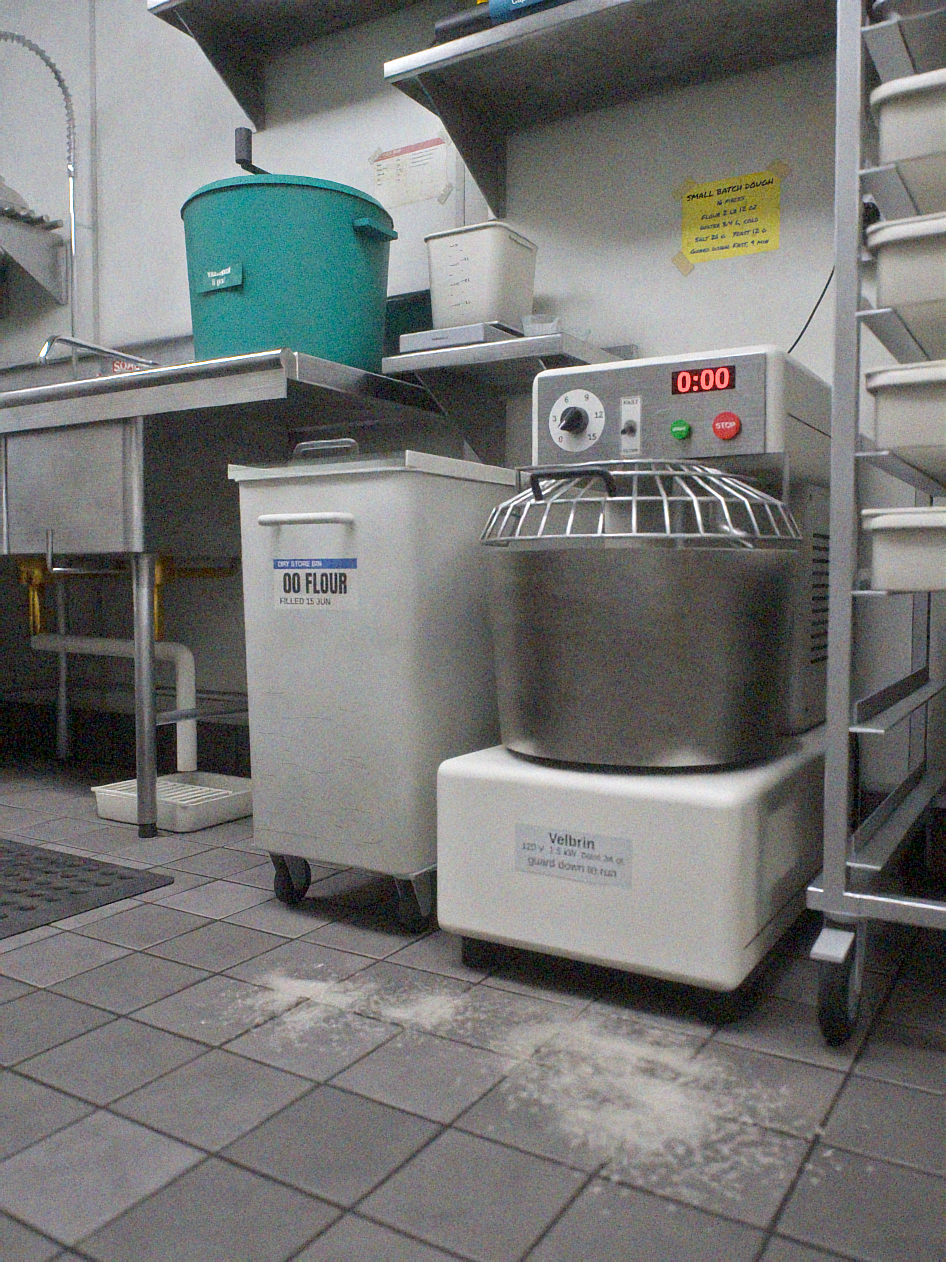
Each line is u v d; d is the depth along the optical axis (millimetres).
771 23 1770
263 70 2507
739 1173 913
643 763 1249
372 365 2032
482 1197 877
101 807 2246
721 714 1254
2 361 3109
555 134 2107
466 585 1562
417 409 2095
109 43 2798
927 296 1067
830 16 1746
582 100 2052
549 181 2119
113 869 1819
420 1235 826
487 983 1343
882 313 1094
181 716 2159
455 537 1529
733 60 1890
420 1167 922
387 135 2327
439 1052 1147
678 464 1313
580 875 1263
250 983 1346
